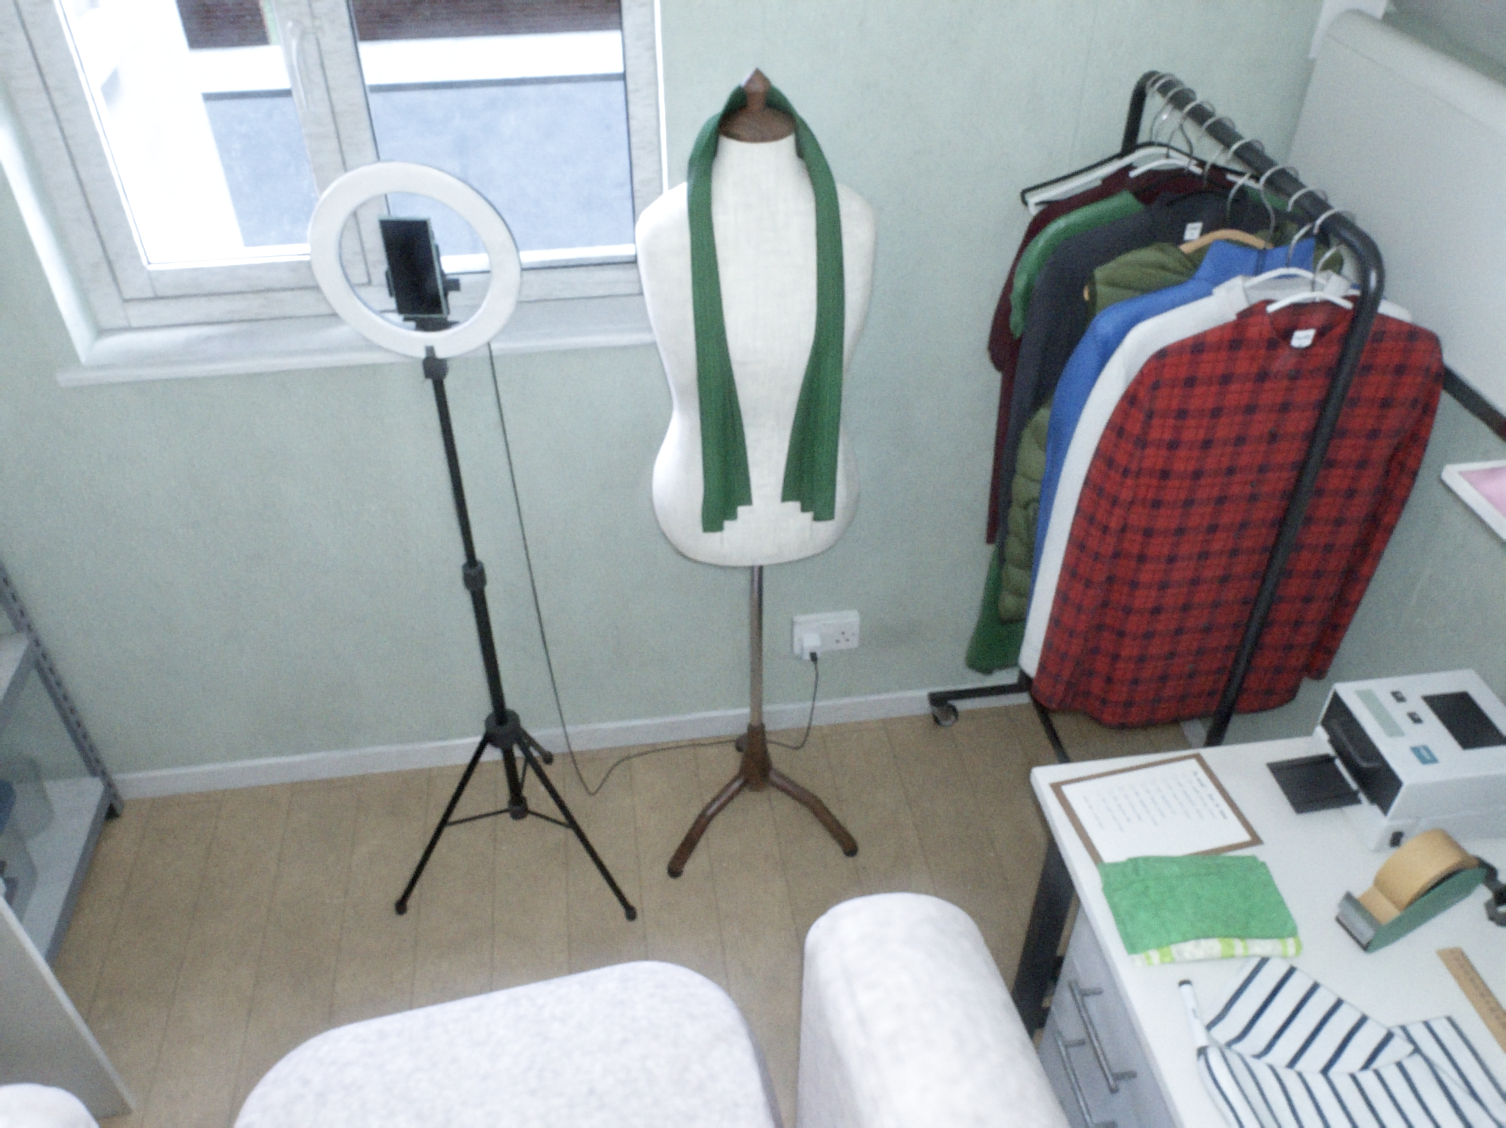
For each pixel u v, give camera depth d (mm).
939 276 2164
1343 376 1473
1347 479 1717
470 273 2183
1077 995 1750
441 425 1860
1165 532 1733
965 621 2715
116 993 2311
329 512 2295
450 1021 1594
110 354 2064
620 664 2649
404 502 2305
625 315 2166
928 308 2201
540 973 2341
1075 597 1791
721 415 1780
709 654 2668
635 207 2126
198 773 2653
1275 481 1706
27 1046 1965
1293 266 1652
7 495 2176
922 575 2610
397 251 1672
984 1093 1146
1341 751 1668
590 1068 1513
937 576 2618
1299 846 1641
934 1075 1153
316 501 2276
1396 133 1781
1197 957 1493
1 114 1833
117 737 2576
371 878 2513
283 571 2366
